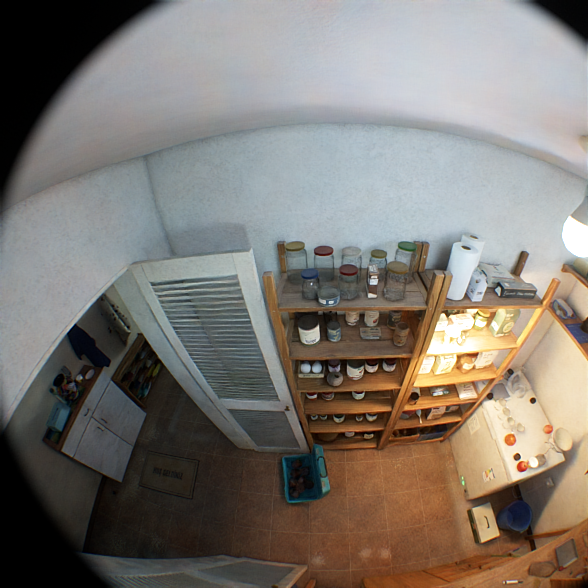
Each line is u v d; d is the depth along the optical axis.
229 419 1.530
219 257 0.735
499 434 1.359
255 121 0.499
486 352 1.317
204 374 1.164
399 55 0.107
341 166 0.851
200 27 0.050
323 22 0.066
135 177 0.688
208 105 0.218
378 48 0.098
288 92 0.224
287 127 0.736
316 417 1.766
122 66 0.053
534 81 0.087
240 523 1.477
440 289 0.888
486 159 0.809
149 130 0.257
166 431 2.048
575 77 0.056
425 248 1.060
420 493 1.741
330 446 2.034
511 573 0.642
